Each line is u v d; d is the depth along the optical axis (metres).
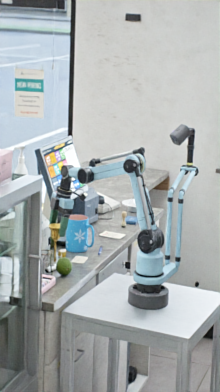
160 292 3.187
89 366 3.524
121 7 5.336
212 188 5.320
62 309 3.155
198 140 5.303
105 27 5.389
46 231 3.508
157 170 5.376
